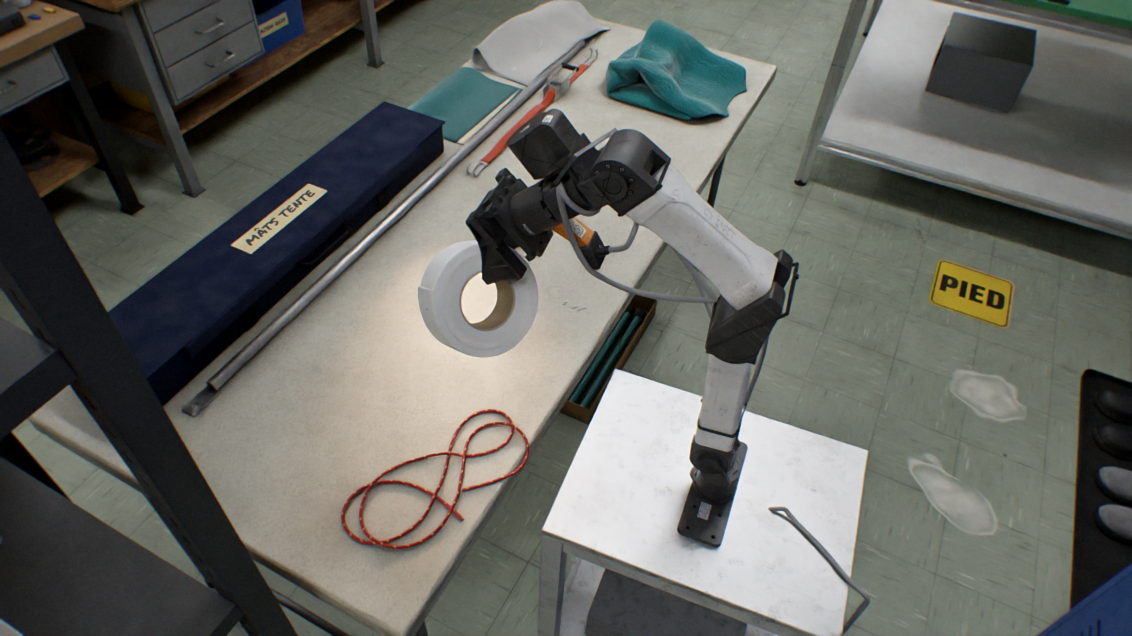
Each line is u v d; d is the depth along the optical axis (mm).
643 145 828
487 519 1151
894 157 2705
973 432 2168
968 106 2959
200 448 1191
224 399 1257
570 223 919
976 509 1994
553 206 877
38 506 917
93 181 2843
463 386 1292
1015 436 2162
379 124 1690
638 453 1246
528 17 2100
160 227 2673
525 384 1299
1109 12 2144
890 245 2727
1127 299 2571
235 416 1235
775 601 1081
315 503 1131
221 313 1282
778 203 2876
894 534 1939
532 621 1759
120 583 855
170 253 2582
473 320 1398
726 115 1902
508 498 1978
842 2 4132
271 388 1276
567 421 2152
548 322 1400
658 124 1872
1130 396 2198
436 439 1216
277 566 1066
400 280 1465
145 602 841
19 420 512
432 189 1665
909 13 3523
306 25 3284
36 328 517
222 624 833
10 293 494
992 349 2392
